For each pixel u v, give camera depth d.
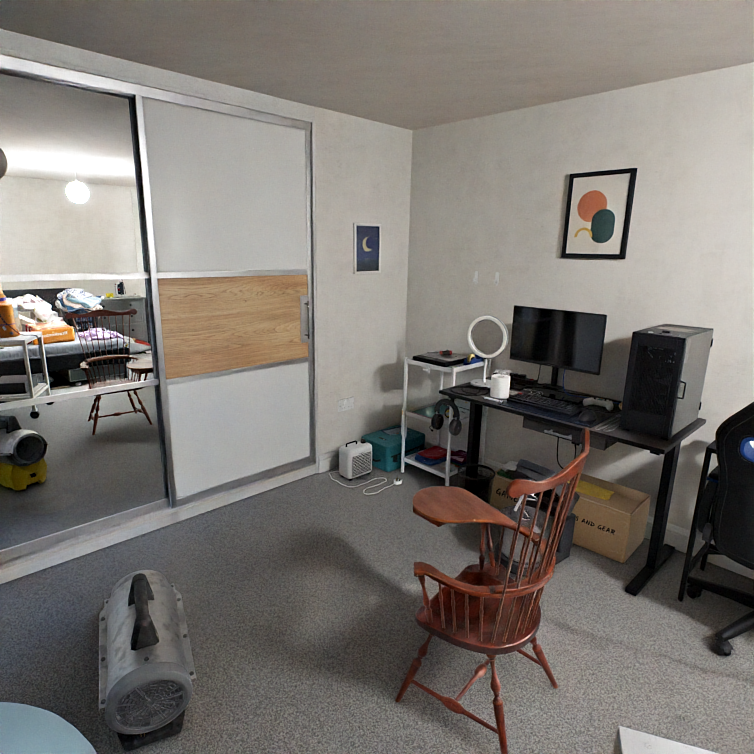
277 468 3.350
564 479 1.393
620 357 2.793
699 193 2.412
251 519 2.950
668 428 2.188
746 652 2.030
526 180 3.025
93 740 1.622
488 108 2.987
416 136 3.559
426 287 3.707
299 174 3.052
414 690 1.828
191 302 2.744
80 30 1.993
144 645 1.565
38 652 1.966
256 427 3.184
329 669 1.912
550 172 2.913
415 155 3.591
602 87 2.569
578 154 2.785
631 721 1.722
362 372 3.691
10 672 1.873
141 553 2.607
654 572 2.488
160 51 2.196
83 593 2.302
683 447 2.635
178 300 2.693
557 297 3.000
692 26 1.861
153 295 2.594
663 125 2.474
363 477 3.516
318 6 1.759
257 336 3.063
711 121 2.335
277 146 2.919
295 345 3.268
